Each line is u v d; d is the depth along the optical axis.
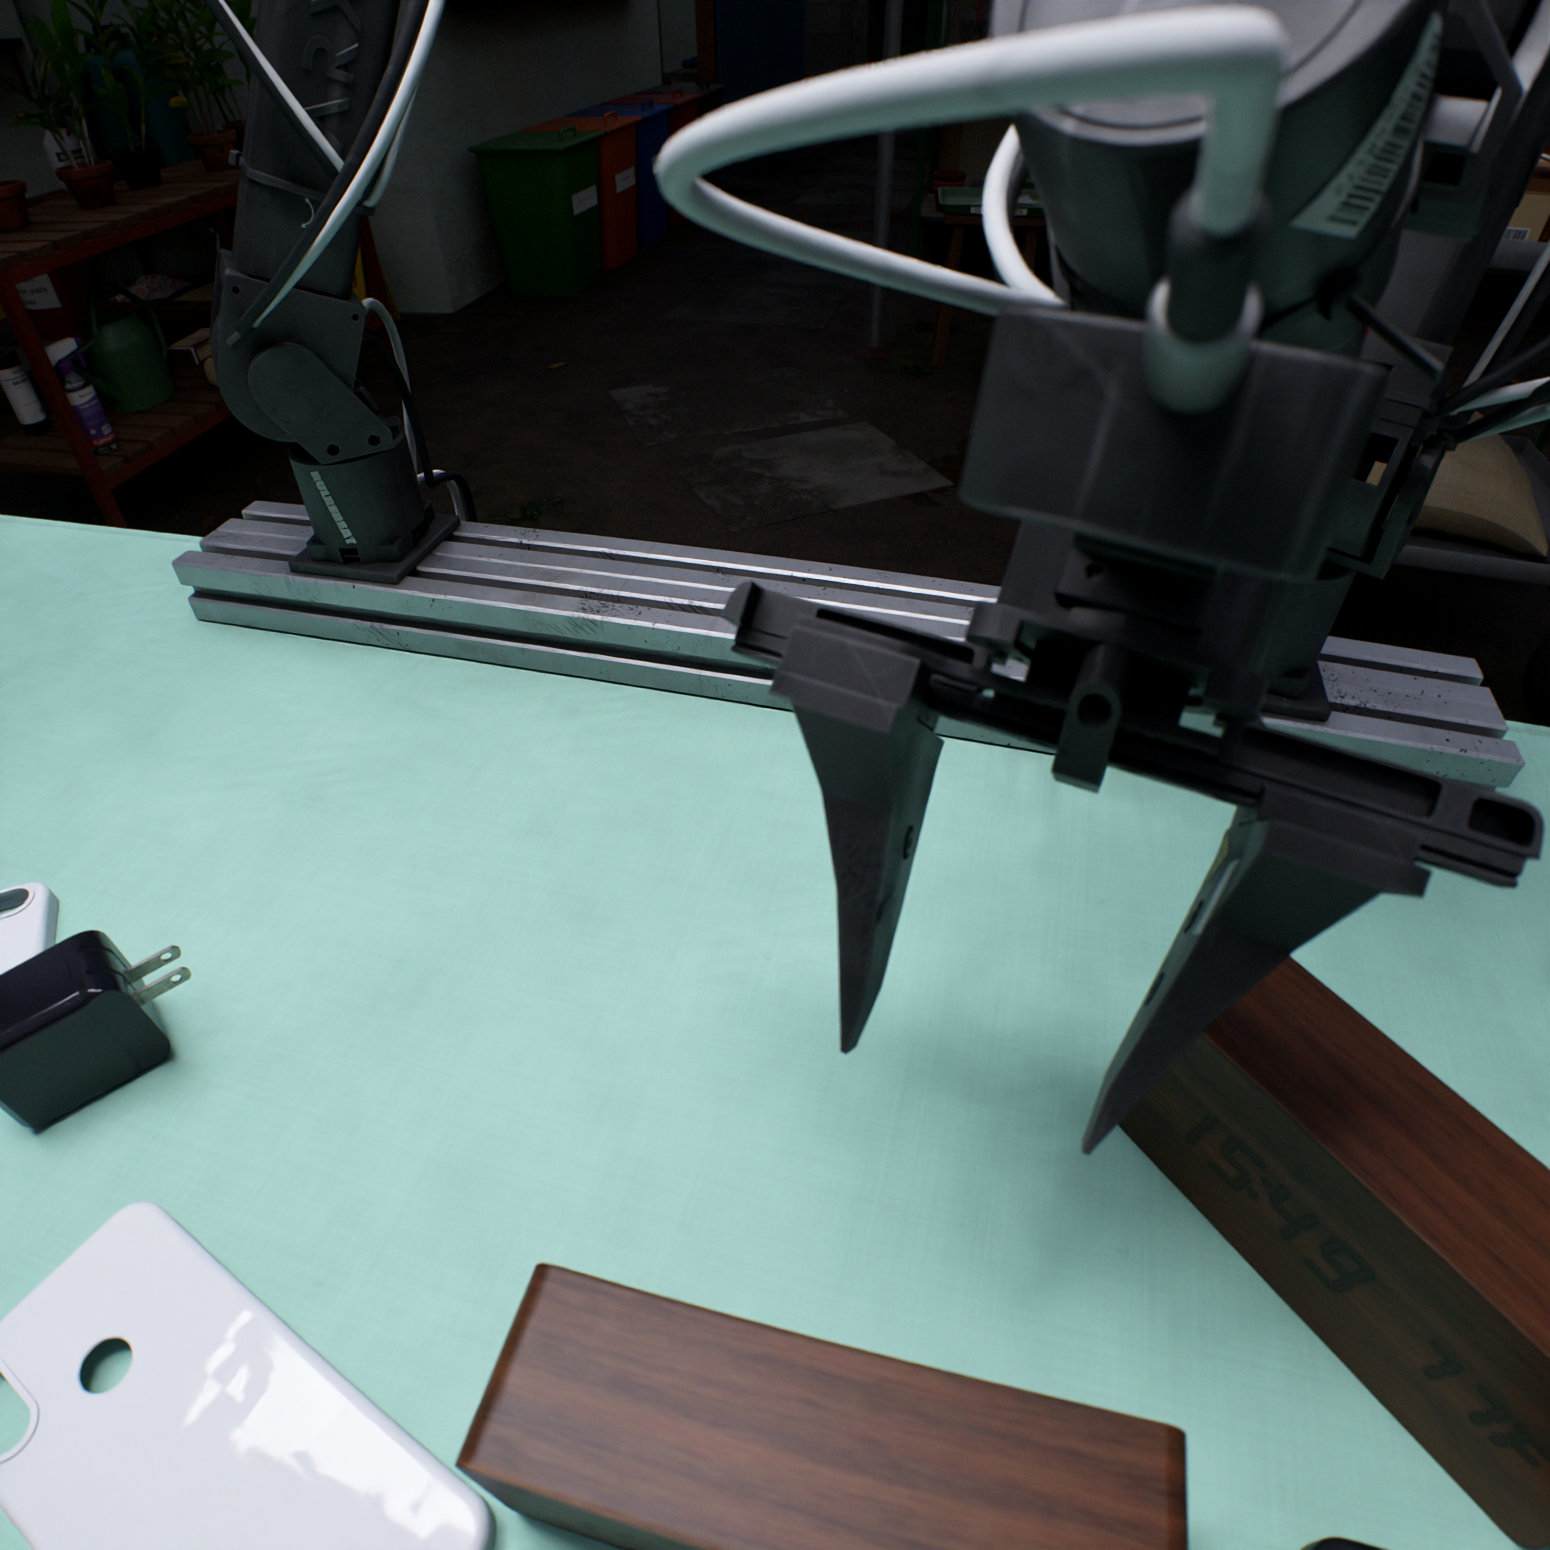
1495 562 1.481
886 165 2.630
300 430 0.428
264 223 0.382
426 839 0.411
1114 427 0.109
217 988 0.354
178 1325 0.255
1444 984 0.342
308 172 0.378
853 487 2.299
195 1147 0.307
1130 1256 0.276
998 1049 0.330
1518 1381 0.201
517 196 3.371
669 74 5.981
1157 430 0.107
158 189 2.259
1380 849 0.170
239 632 0.538
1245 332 0.091
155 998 0.351
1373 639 1.805
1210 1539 0.223
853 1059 0.329
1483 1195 0.218
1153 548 0.112
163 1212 0.281
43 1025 0.290
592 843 0.408
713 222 0.136
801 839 0.407
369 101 0.373
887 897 0.212
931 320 3.297
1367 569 0.349
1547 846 0.392
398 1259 0.280
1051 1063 0.325
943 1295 0.270
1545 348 0.285
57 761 0.456
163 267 3.677
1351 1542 0.210
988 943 0.364
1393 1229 0.219
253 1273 0.276
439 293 3.473
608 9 4.201
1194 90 0.064
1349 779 0.183
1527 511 1.489
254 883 0.394
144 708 0.487
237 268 0.395
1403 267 0.294
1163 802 0.418
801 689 0.193
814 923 0.373
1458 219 0.179
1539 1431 0.200
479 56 3.333
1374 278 0.160
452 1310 0.269
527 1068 0.328
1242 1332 0.258
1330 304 0.152
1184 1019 0.181
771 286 3.651
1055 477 0.115
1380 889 0.155
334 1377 0.246
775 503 2.243
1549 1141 0.295
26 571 0.603
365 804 0.428
